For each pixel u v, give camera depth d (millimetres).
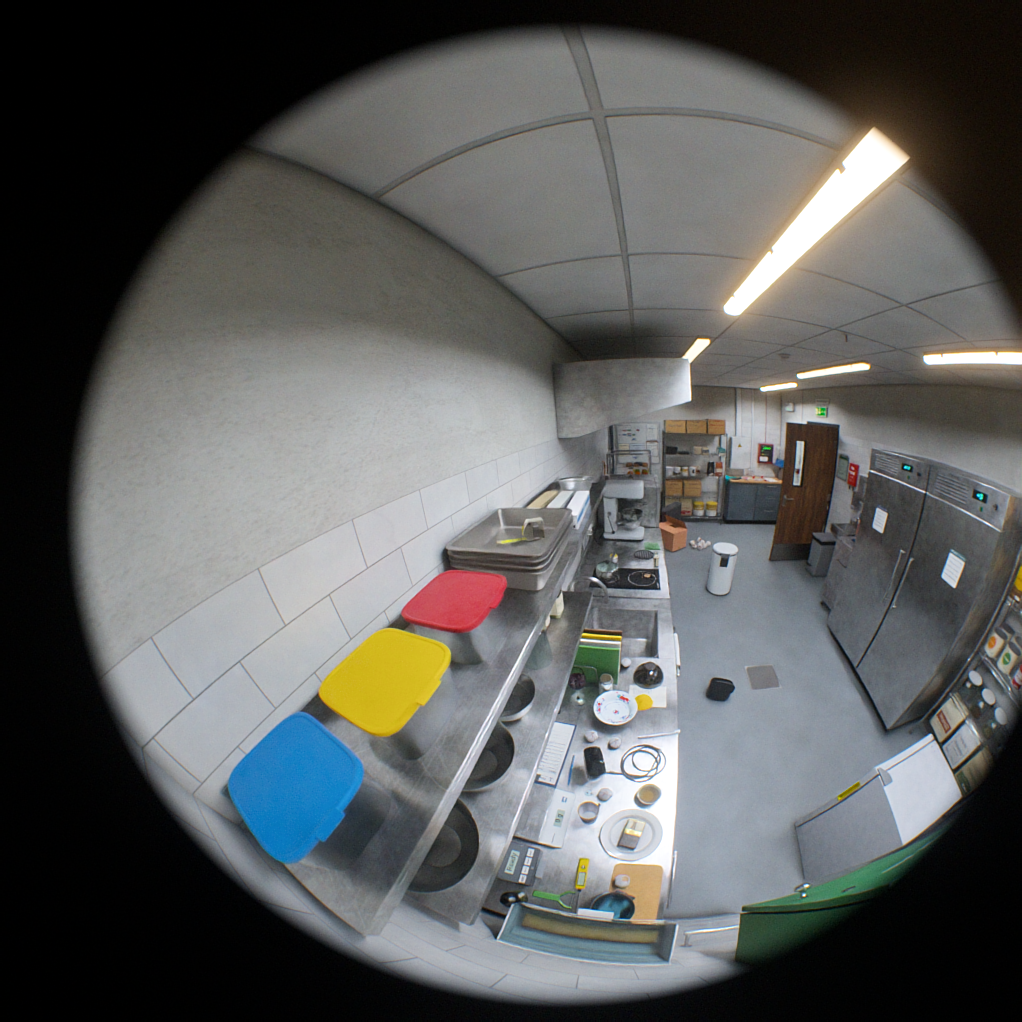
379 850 129
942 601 735
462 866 256
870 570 1589
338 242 264
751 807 934
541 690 779
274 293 201
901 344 730
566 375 1581
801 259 493
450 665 458
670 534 4393
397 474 548
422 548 630
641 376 1487
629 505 3124
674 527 4705
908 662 913
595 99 119
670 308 1203
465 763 281
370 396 452
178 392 111
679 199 384
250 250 123
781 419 4646
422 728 324
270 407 259
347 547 424
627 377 1508
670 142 203
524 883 367
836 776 842
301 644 307
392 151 164
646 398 1524
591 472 2925
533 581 668
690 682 2093
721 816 948
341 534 412
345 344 368
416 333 542
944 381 828
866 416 2186
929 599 861
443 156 222
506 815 403
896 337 690
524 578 669
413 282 486
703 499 5626
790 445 3161
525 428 1231
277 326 230
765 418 4748
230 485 212
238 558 223
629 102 118
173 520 128
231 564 212
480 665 461
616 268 805
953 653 557
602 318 1398
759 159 177
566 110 145
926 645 787
